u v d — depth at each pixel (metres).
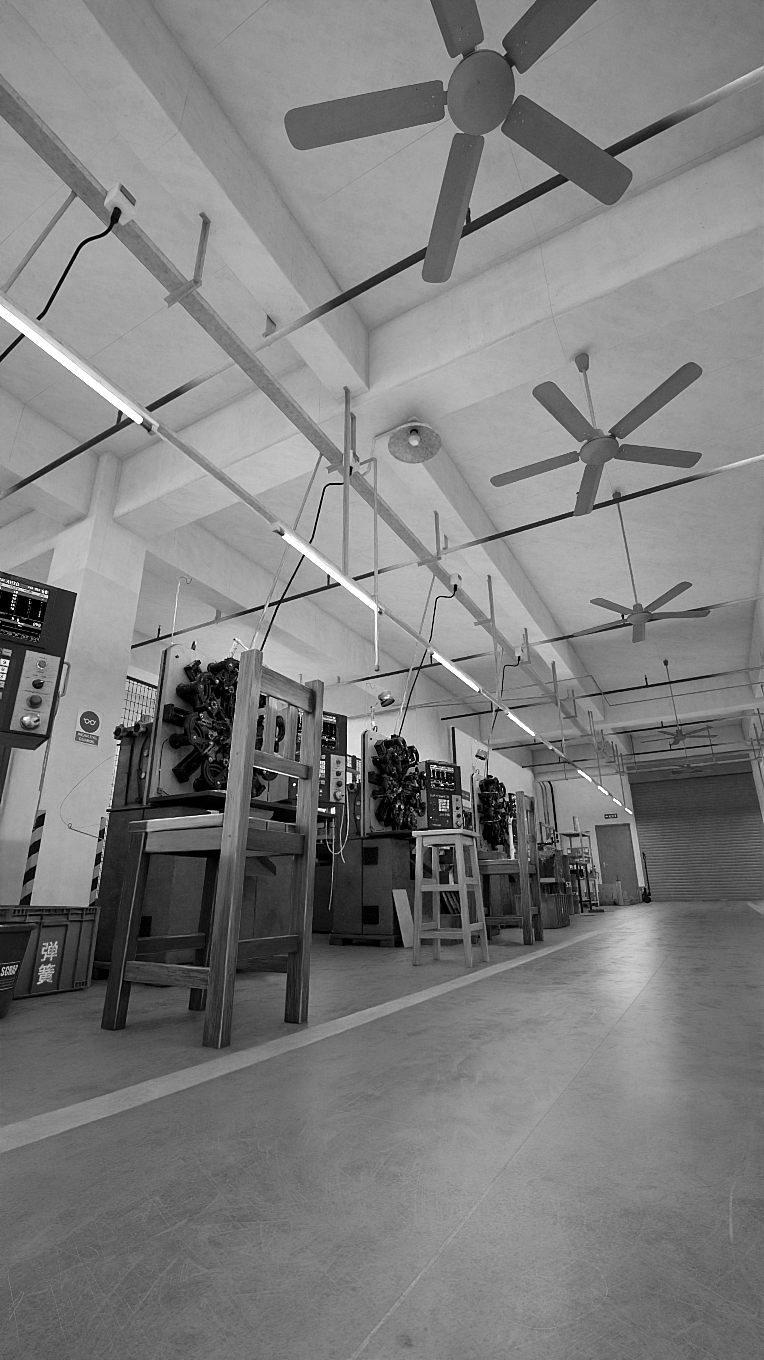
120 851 2.777
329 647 9.034
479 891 3.291
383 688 10.414
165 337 4.564
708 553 7.625
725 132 3.290
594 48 2.946
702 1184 0.736
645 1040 1.465
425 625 9.642
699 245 3.288
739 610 9.210
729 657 11.102
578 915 8.472
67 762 4.791
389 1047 1.448
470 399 4.288
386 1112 1.016
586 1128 0.929
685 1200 0.699
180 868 2.595
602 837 16.632
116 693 5.332
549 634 8.862
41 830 4.493
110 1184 0.757
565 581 8.305
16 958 1.805
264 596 7.804
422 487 5.384
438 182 3.557
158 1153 0.852
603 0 2.769
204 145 2.961
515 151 3.398
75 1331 0.490
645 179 3.534
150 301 4.274
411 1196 0.727
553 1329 0.492
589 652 10.804
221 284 4.164
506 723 13.975
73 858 4.685
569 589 8.528
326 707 12.226
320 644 8.821
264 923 3.000
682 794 15.921
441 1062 1.314
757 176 3.231
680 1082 1.137
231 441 5.024
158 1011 1.902
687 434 5.604
